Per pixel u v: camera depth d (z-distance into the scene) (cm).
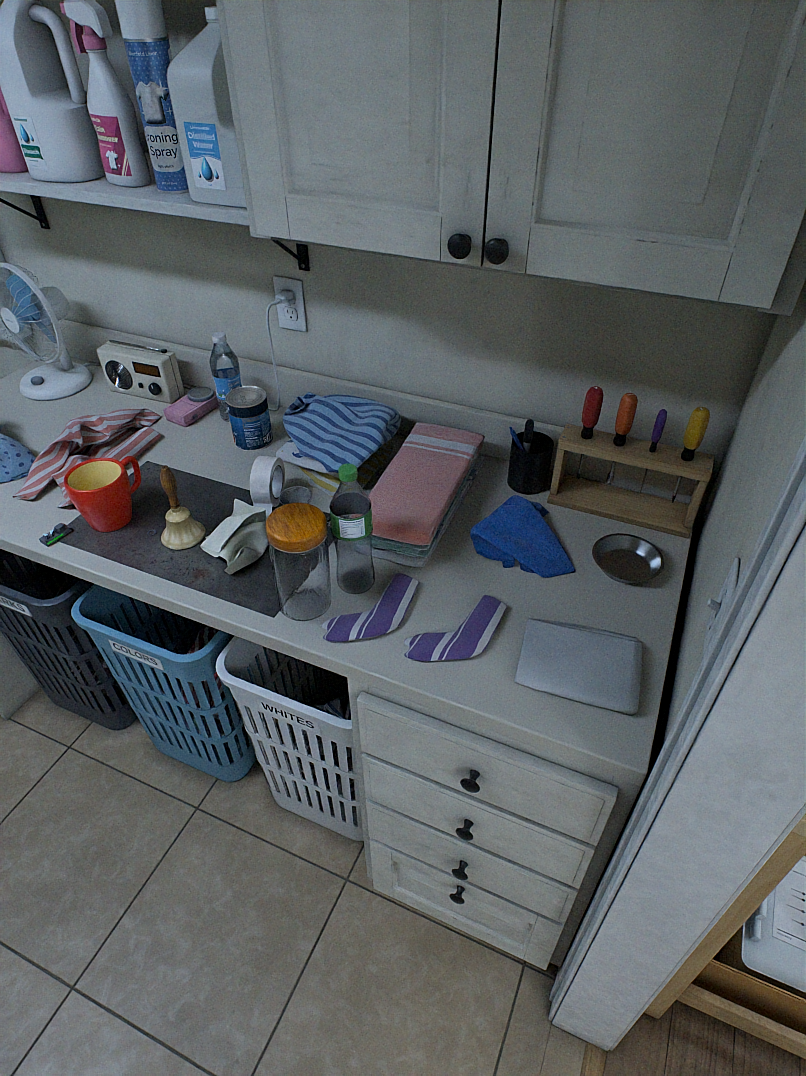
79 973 153.7
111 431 147.2
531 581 118.1
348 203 92.0
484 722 99.1
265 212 97.9
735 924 109.6
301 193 94.3
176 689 158.7
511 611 112.9
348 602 114.9
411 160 85.2
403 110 81.9
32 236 165.6
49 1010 148.4
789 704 63.2
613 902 101.2
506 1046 142.7
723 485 114.2
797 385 72.5
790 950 143.8
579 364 127.5
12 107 114.4
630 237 80.1
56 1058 142.0
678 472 120.1
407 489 124.6
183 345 166.7
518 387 135.8
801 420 65.1
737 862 81.8
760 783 71.5
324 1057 141.6
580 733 95.5
